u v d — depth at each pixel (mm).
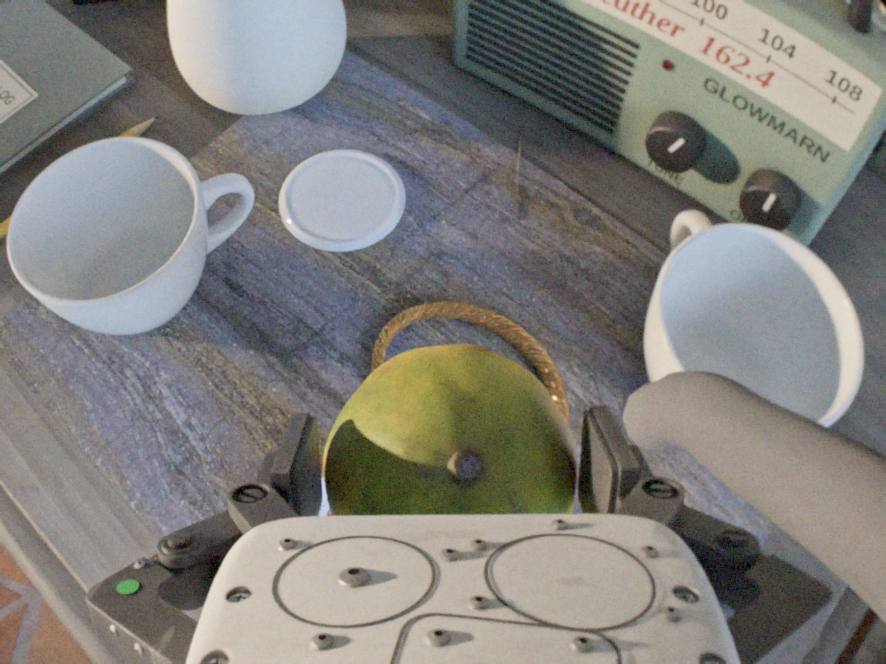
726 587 144
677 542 131
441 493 196
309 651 116
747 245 277
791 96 258
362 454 211
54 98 448
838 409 232
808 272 264
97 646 321
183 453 344
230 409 349
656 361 270
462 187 380
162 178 361
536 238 359
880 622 320
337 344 354
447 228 371
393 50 433
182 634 150
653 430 62
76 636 327
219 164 415
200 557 175
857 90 228
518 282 351
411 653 111
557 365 329
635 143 353
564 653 106
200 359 364
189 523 329
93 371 372
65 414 364
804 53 238
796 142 272
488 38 375
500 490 194
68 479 350
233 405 350
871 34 220
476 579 127
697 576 121
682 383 56
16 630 1175
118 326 333
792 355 284
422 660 109
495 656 107
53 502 346
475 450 198
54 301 314
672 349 255
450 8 442
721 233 274
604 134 365
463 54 400
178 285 326
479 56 392
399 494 201
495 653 108
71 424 361
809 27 229
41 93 452
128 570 173
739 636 122
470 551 137
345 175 392
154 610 158
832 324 259
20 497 350
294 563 142
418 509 198
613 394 318
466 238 366
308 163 400
